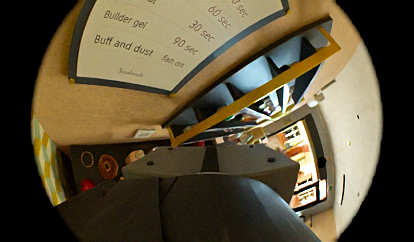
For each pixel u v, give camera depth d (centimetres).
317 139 258.2
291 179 6.0
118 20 6.2
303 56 22.2
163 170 7.1
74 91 10.6
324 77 66.4
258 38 18.4
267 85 23.3
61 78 5.9
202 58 18.3
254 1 8.5
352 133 81.4
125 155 43.6
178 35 12.4
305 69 17.3
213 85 30.1
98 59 8.9
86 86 12.2
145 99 25.7
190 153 11.4
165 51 14.1
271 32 16.8
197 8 9.1
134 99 23.7
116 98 20.1
